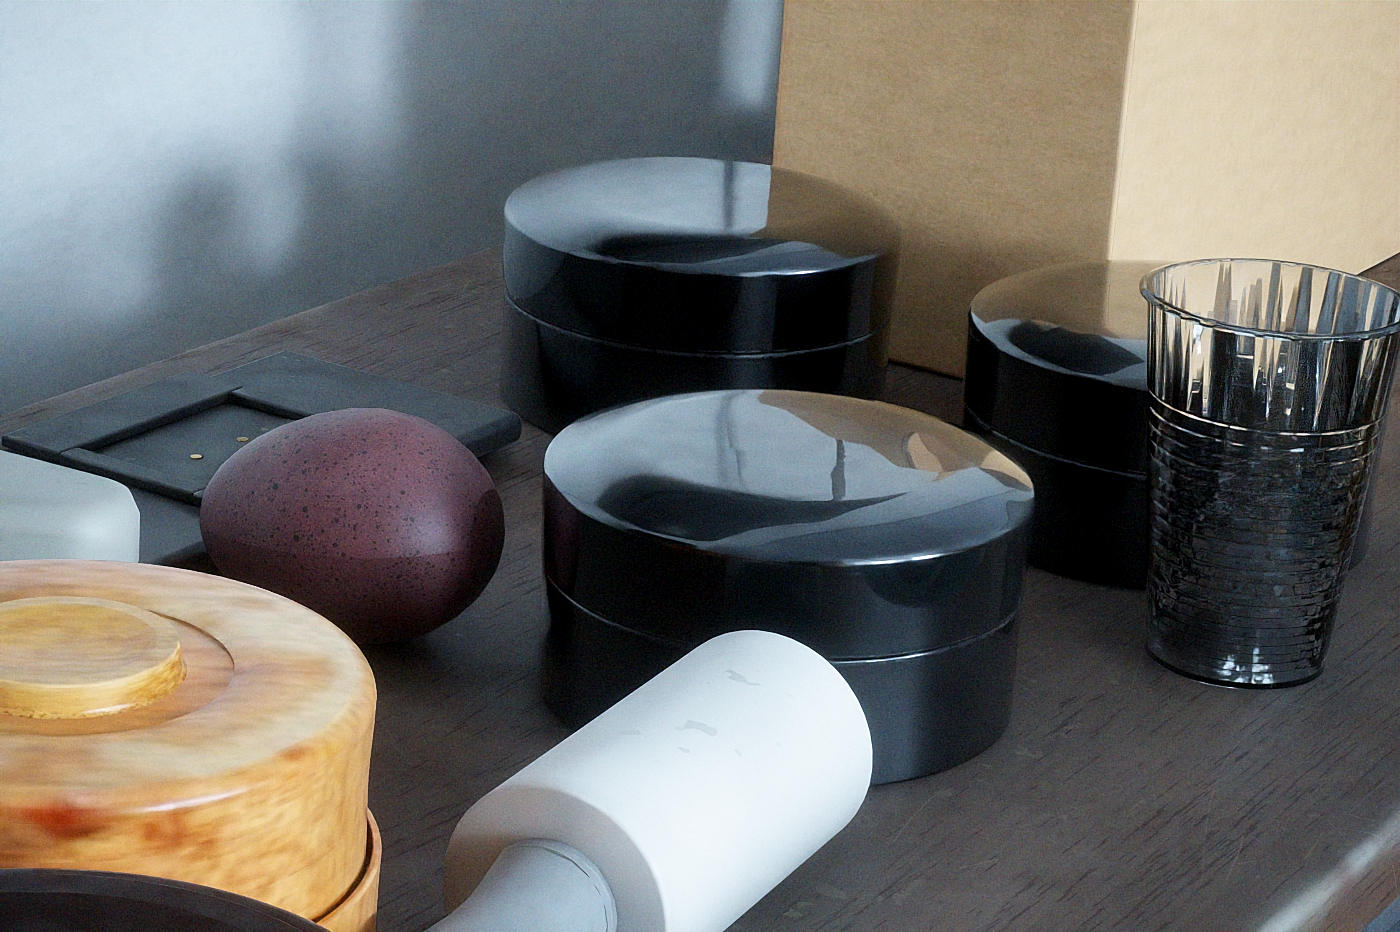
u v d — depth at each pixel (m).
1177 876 0.819
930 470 0.872
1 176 1.157
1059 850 0.828
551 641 0.879
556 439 0.892
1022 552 0.869
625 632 0.851
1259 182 1.199
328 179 1.304
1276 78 1.191
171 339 1.249
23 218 1.170
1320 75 1.222
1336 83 1.236
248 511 0.895
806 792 0.771
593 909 0.715
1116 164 1.103
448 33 1.346
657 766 0.737
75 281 1.199
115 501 0.886
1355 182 1.273
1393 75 1.280
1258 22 1.167
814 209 1.087
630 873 0.717
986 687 0.869
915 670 0.848
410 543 0.884
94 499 0.883
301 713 0.680
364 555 0.883
